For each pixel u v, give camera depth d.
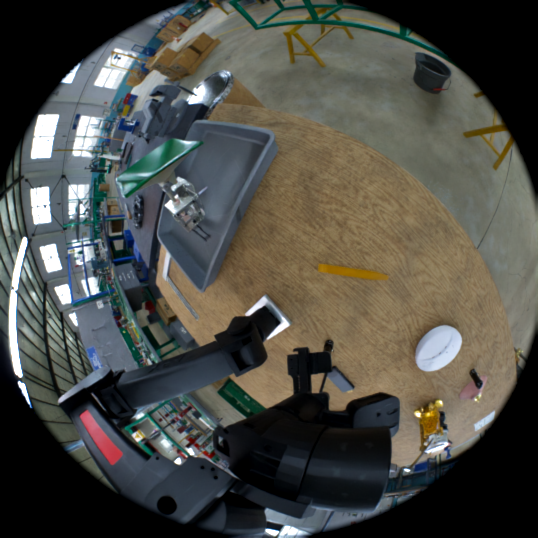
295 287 0.305
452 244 0.145
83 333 1.110
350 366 0.275
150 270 2.283
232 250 0.364
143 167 0.232
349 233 0.238
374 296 0.234
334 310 0.275
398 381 0.218
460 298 0.143
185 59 0.922
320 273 0.276
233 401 1.662
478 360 0.098
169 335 2.472
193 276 0.404
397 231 0.197
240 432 0.064
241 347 0.210
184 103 0.345
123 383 0.122
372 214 0.213
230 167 0.320
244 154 0.296
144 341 1.298
